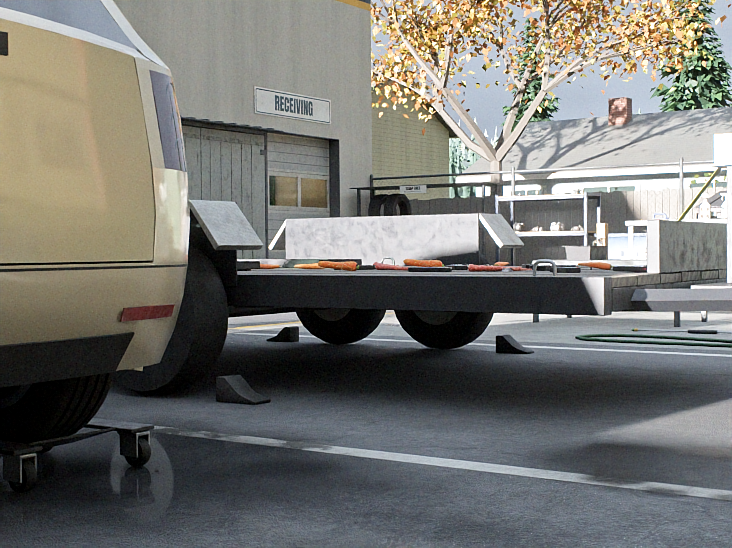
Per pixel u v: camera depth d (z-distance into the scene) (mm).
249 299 4546
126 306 2485
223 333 4505
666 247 4190
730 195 4412
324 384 4935
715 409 4072
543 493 2701
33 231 2230
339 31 18353
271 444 3413
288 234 7067
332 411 4106
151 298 2558
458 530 2352
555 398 4408
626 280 3856
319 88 17899
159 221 2560
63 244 2298
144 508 2579
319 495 2700
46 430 2861
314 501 2636
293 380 5098
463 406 4207
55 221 2278
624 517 2453
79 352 2410
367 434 3587
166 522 2444
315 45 17806
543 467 3021
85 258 2351
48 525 2427
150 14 14772
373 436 3548
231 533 2344
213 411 4133
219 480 2887
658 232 4129
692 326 8329
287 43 17207
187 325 4403
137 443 3049
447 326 6481
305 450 3310
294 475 2943
